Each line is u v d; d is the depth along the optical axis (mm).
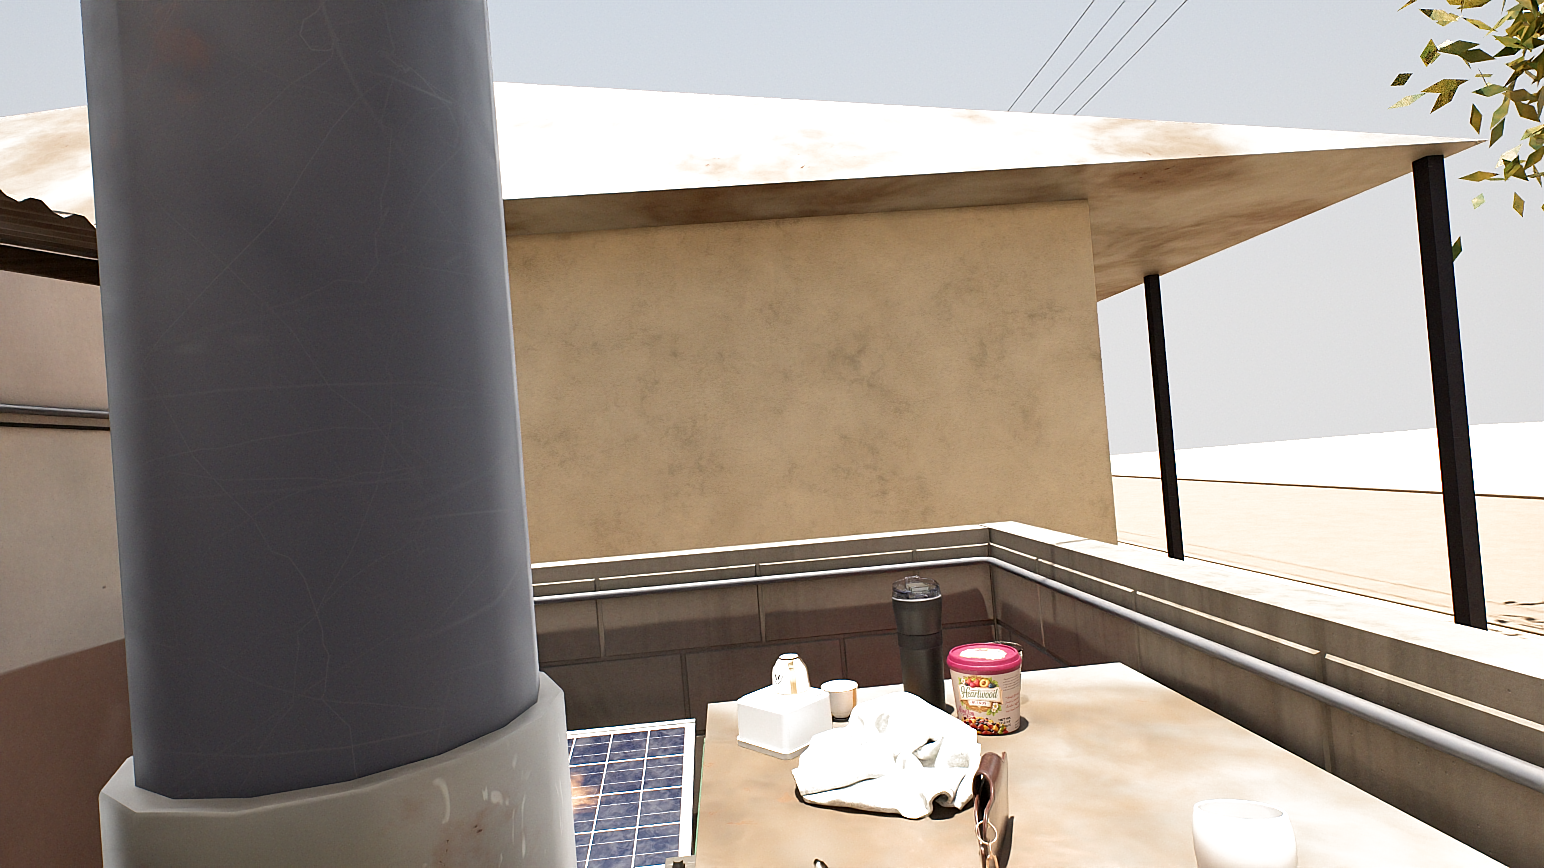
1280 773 965
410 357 90
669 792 1848
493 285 104
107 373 87
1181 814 885
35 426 1786
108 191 86
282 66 84
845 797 955
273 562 82
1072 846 836
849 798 951
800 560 2216
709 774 1103
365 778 84
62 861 1778
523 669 103
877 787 951
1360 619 977
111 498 2002
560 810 105
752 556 2210
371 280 88
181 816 79
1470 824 807
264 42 84
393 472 88
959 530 2246
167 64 83
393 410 88
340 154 86
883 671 2221
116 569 2000
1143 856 805
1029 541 1962
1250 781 950
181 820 79
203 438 82
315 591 83
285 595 82
